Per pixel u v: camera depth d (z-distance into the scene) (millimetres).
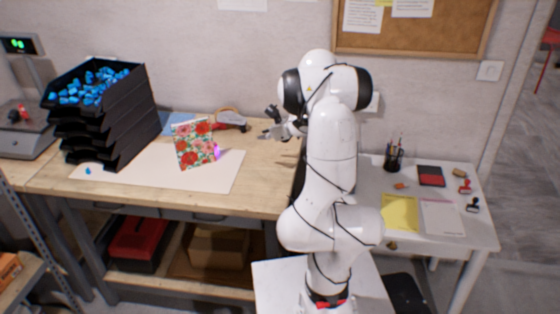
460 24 1521
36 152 1671
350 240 905
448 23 1526
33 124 1707
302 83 866
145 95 1674
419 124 1825
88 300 2135
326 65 949
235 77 1835
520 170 2985
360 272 1249
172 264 2019
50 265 1743
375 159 1911
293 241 906
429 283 2215
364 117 1850
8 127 1692
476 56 1578
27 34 1685
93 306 2131
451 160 1913
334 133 819
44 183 1558
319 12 1595
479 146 1842
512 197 2754
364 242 911
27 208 2195
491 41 1554
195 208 1465
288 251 2146
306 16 1613
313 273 1000
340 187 854
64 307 2128
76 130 1576
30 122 1720
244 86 1856
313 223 886
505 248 2403
